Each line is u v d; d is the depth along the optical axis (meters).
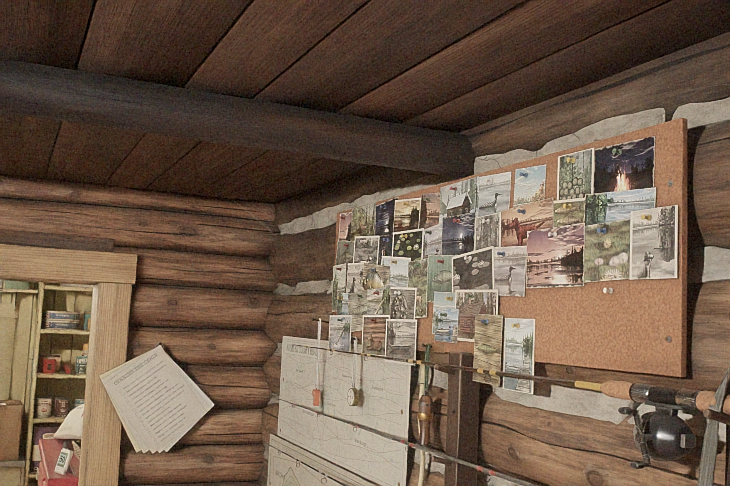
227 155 2.006
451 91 1.369
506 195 1.427
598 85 1.268
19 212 2.445
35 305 5.194
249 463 2.698
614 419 1.195
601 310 1.174
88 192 2.545
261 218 2.805
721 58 1.044
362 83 1.347
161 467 2.571
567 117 1.341
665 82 1.137
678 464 1.054
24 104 1.270
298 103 1.491
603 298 1.172
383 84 1.351
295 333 2.485
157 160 2.121
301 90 1.405
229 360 2.707
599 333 1.173
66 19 1.105
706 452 0.921
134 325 2.613
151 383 2.531
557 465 1.283
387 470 1.809
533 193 1.352
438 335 1.597
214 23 1.099
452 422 1.482
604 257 1.172
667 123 1.083
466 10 1.010
